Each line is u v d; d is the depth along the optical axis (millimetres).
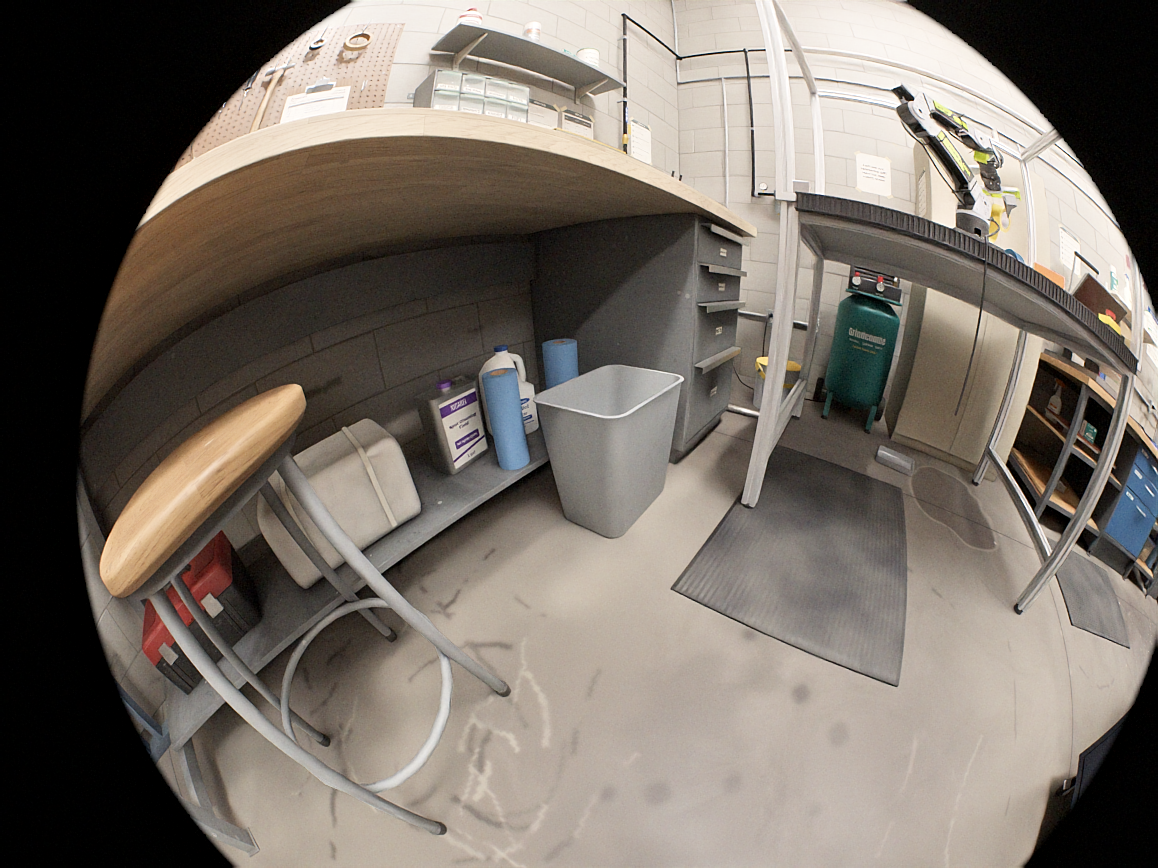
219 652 275
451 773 404
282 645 386
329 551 533
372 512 609
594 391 1016
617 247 943
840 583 764
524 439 895
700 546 917
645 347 1085
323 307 580
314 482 487
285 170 98
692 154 1566
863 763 386
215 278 185
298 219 226
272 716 346
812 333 1382
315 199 201
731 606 737
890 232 450
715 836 331
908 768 339
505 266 1036
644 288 975
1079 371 485
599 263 1008
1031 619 486
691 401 1131
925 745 364
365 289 666
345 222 347
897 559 809
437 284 856
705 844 320
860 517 979
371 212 359
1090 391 396
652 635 692
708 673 609
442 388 814
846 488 1118
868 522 956
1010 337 793
